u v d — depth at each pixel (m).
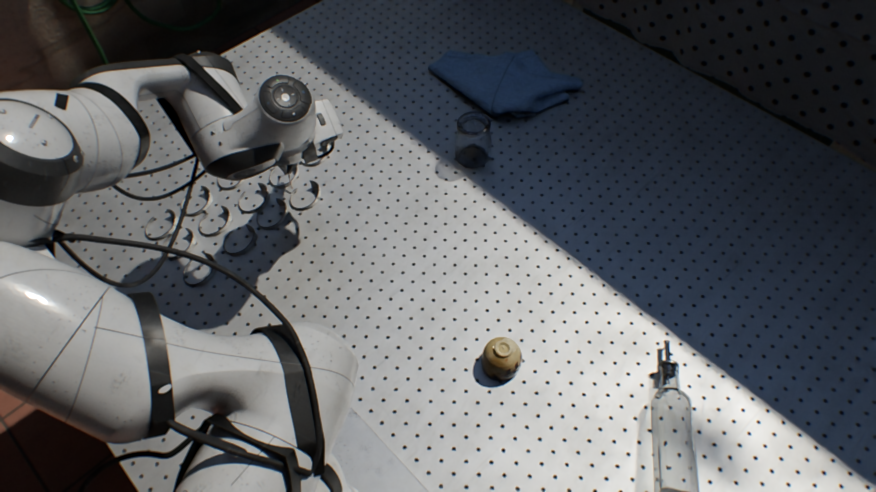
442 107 1.383
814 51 1.219
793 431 0.968
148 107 1.404
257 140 0.907
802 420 0.977
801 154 1.282
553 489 0.928
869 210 1.199
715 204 1.216
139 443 0.981
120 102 0.739
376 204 1.235
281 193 1.256
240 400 0.578
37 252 0.548
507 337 1.068
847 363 1.027
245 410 0.581
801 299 1.095
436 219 1.211
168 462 0.963
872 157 1.250
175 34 2.552
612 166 1.276
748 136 1.313
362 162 1.298
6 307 0.496
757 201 1.218
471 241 1.180
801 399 0.997
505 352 0.999
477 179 1.265
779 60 1.278
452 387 1.020
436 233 1.193
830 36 1.185
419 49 1.494
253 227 1.210
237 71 1.465
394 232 1.196
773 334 1.059
